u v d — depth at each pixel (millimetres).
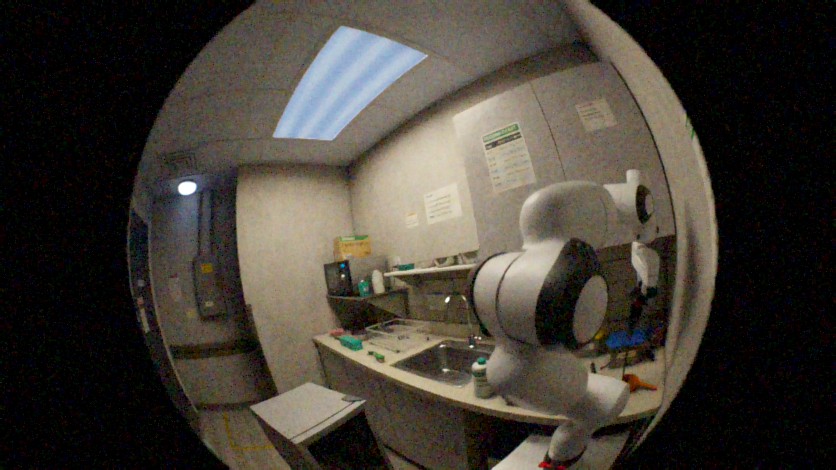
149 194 1028
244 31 412
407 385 1070
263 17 396
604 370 682
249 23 373
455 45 1000
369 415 996
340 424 824
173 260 1522
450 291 1691
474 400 819
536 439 564
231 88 795
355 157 2413
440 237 1725
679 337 323
